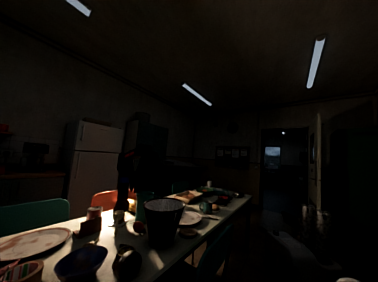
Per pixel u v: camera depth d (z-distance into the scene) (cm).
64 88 215.8
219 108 415.8
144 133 281.6
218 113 452.0
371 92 264.7
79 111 231.4
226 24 157.2
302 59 200.2
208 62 221.3
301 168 648.3
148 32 175.2
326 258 149.1
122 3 143.5
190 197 151.2
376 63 197.1
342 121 286.3
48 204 92.0
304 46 178.2
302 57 196.5
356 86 254.7
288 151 685.4
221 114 450.4
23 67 182.6
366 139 225.5
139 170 72.1
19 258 53.6
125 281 49.6
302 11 138.1
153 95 349.2
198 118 502.7
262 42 177.1
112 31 177.8
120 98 286.5
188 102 388.5
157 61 228.2
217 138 448.6
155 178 306.3
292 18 145.4
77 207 183.0
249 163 382.4
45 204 90.9
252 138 385.7
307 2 130.2
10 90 174.4
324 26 151.1
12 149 176.1
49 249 62.3
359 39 162.9
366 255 196.3
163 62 229.5
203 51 199.4
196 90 316.0
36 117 192.5
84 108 237.0
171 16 153.0
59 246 64.6
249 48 188.0
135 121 278.7
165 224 66.5
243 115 408.0
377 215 210.3
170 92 335.8
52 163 205.9
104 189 209.3
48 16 164.0
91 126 194.5
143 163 74.9
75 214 181.4
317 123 225.4
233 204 146.8
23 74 182.6
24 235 68.1
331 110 298.0
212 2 136.2
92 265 54.2
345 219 228.5
